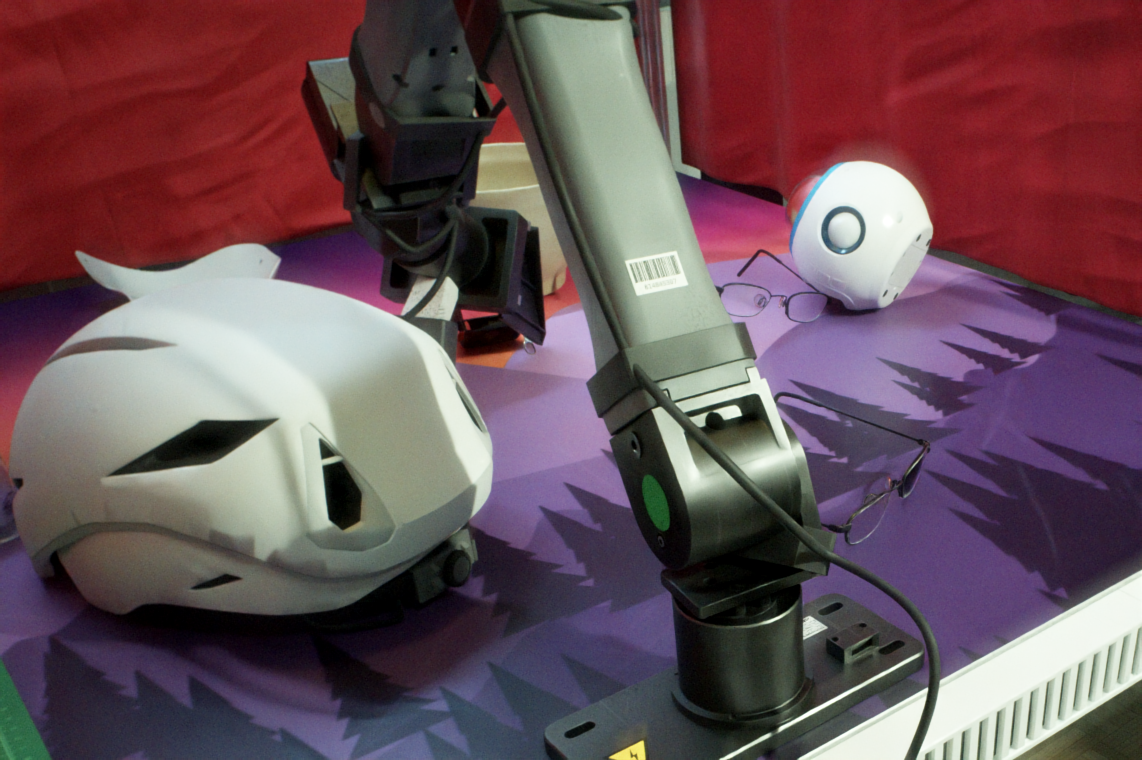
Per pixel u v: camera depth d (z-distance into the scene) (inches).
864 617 25.79
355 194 30.40
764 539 22.15
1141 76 37.90
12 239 44.26
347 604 25.58
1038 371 37.62
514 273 35.52
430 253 33.17
